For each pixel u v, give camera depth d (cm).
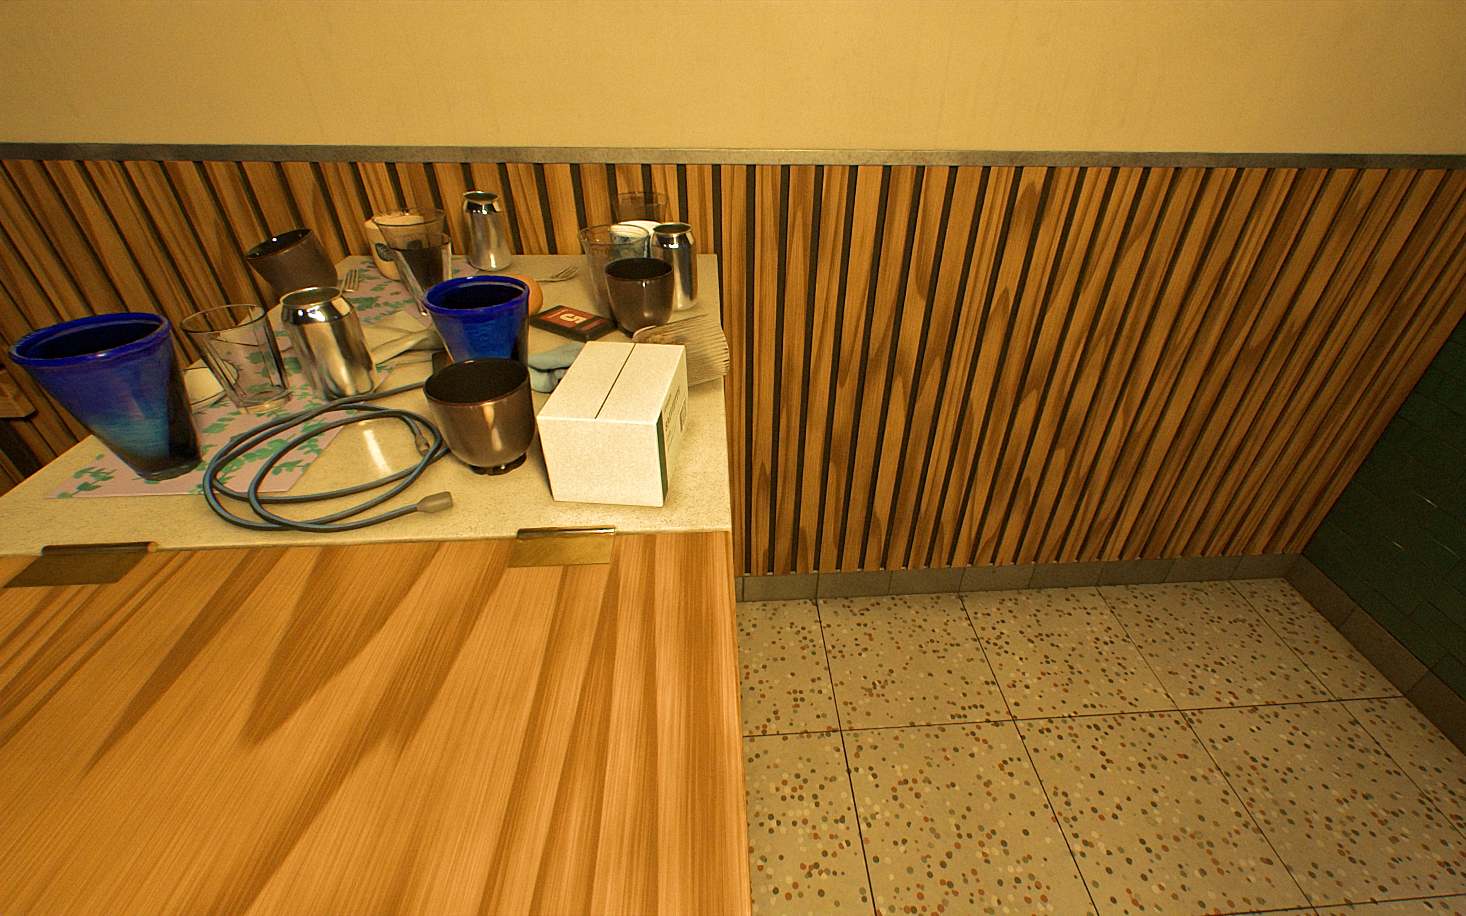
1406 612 151.7
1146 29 103.3
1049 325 131.9
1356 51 107.5
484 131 104.4
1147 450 154.0
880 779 133.6
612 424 52.4
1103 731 143.7
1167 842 124.5
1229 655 161.7
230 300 116.3
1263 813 129.5
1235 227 122.9
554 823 34.9
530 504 57.3
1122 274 126.7
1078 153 112.9
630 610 47.4
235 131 101.7
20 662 42.7
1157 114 110.8
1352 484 163.8
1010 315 131.2
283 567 50.3
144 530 53.5
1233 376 142.8
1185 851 123.3
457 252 114.5
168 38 94.3
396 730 39.2
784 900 115.1
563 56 99.4
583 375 58.6
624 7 96.4
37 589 47.9
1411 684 150.9
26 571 49.2
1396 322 138.0
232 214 108.1
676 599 48.4
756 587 169.9
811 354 131.6
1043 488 157.6
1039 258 123.5
